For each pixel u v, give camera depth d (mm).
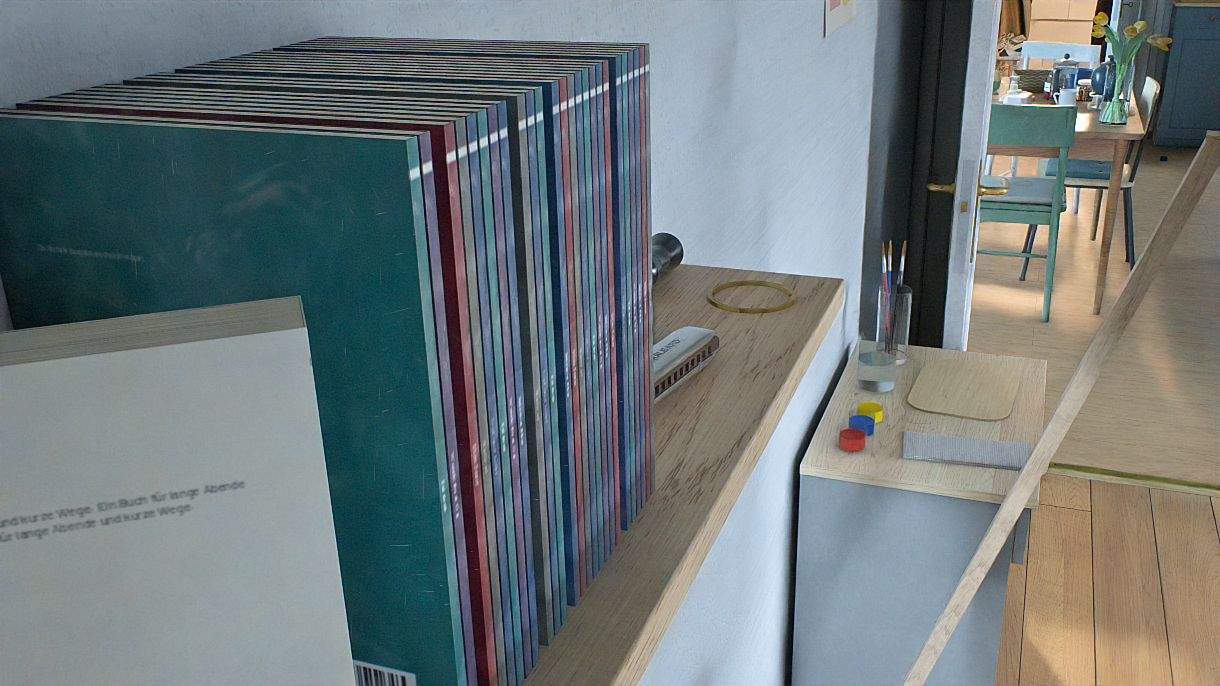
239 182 339
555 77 411
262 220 341
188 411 260
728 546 1505
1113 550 2967
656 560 516
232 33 486
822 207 1884
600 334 475
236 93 395
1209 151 1177
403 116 347
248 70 448
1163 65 7365
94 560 266
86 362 249
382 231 327
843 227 2117
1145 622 2679
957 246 2312
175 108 371
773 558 1823
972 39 2159
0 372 244
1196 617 2692
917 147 3124
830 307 824
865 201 2353
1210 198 6129
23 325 395
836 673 1990
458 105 363
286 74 438
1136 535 3031
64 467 256
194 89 407
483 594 395
